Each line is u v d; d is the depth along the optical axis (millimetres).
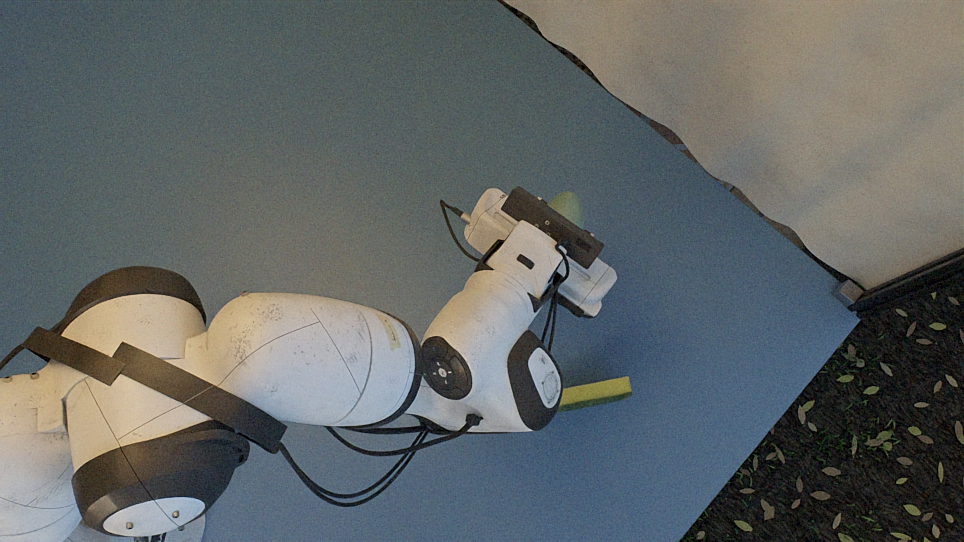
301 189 1198
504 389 752
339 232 1179
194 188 1197
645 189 1203
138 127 1224
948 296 1918
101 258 1164
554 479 1081
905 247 1008
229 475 543
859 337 1888
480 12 1288
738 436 1099
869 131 882
